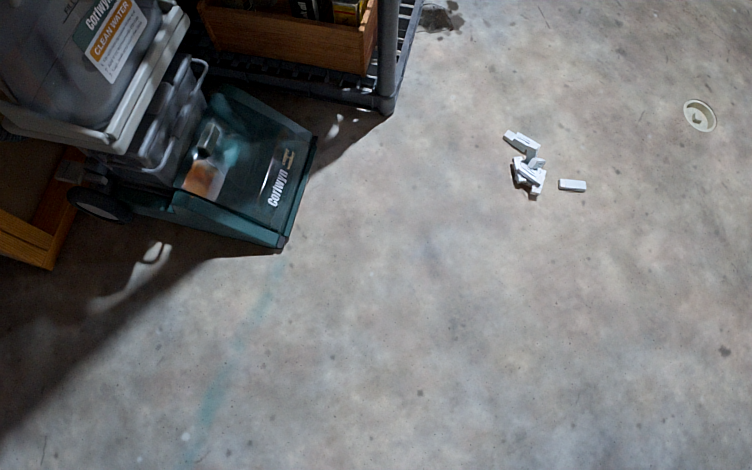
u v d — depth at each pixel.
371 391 0.872
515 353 0.895
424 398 0.869
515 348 0.898
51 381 0.870
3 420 0.842
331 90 1.016
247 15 0.893
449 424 0.854
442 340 0.902
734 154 1.040
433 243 0.963
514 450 0.840
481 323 0.913
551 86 1.088
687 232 0.975
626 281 0.940
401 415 0.859
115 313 0.915
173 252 0.955
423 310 0.920
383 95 0.978
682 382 0.875
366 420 0.856
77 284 0.933
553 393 0.871
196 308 0.919
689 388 0.871
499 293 0.931
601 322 0.913
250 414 0.858
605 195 1.000
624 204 0.994
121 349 0.893
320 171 1.014
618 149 1.036
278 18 0.888
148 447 0.836
